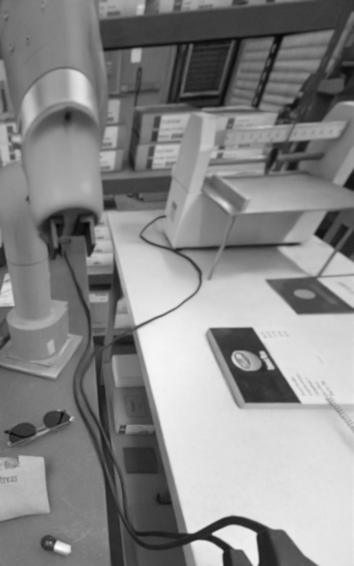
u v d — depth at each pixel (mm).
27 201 383
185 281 790
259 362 547
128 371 1558
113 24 1026
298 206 656
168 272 829
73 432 484
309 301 689
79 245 987
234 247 912
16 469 359
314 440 450
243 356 560
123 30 1036
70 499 409
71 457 453
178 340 627
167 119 1285
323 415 479
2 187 376
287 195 710
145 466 1267
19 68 205
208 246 927
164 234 1010
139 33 1040
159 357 595
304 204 663
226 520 173
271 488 404
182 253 904
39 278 469
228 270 818
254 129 726
